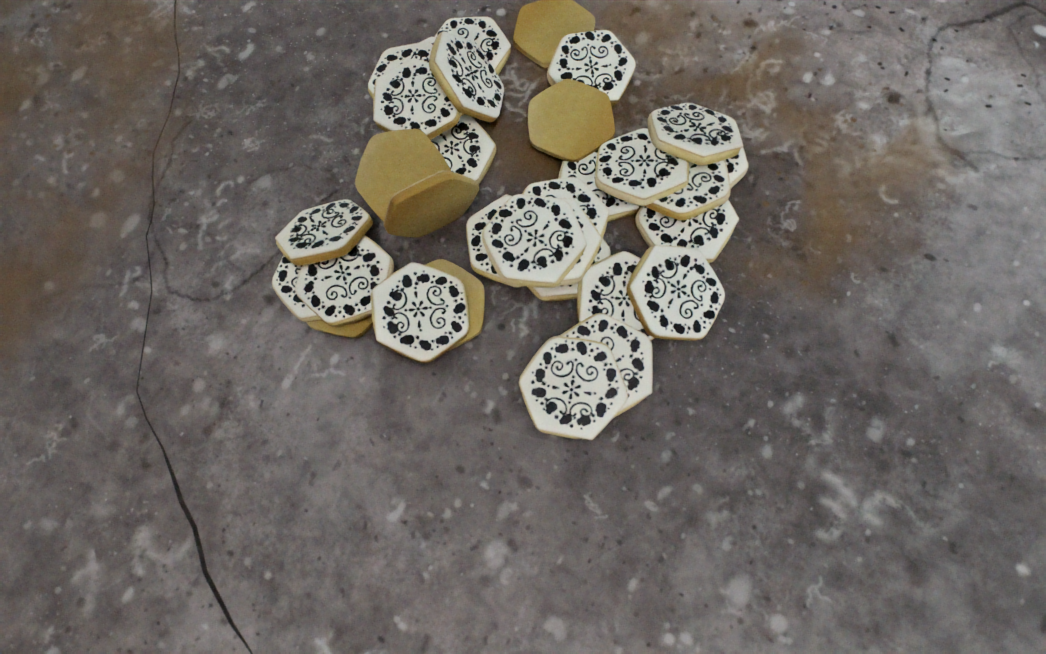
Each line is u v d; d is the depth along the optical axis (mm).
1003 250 410
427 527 374
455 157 447
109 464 399
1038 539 354
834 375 390
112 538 384
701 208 396
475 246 414
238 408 406
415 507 379
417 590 363
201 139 478
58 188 470
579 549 365
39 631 369
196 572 374
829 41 473
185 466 396
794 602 350
